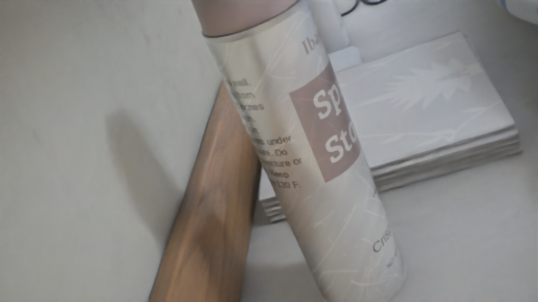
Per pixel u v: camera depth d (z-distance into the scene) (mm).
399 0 963
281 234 570
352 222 419
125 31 503
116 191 417
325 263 437
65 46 408
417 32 835
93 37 448
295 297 493
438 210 515
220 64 380
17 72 351
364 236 426
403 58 711
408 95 634
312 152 392
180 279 419
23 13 373
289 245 552
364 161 422
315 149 392
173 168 515
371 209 426
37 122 355
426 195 537
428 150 542
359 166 414
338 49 872
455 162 544
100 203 394
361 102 658
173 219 487
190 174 546
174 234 460
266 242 569
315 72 377
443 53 684
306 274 511
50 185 350
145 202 451
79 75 414
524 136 554
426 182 553
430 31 821
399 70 689
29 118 349
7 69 343
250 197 615
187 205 489
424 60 687
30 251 318
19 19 367
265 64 364
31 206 329
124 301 388
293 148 391
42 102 365
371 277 440
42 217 335
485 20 785
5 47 347
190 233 457
